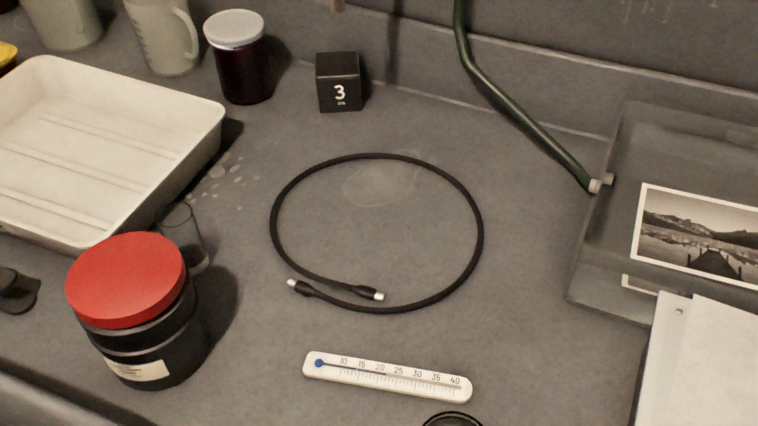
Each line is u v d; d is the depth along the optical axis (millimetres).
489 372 706
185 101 931
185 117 948
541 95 954
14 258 814
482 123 989
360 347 726
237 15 970
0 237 837
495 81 969
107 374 707
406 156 926
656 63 872
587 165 926
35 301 768
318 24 1028
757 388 577
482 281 787
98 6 1202
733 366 591
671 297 642
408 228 845
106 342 625
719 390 575
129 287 615
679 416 559
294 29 1055
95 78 974
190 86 1050
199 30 1142
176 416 674
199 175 912
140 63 1091
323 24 1024
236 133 973
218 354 722
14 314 755
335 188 895
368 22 987
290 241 831
